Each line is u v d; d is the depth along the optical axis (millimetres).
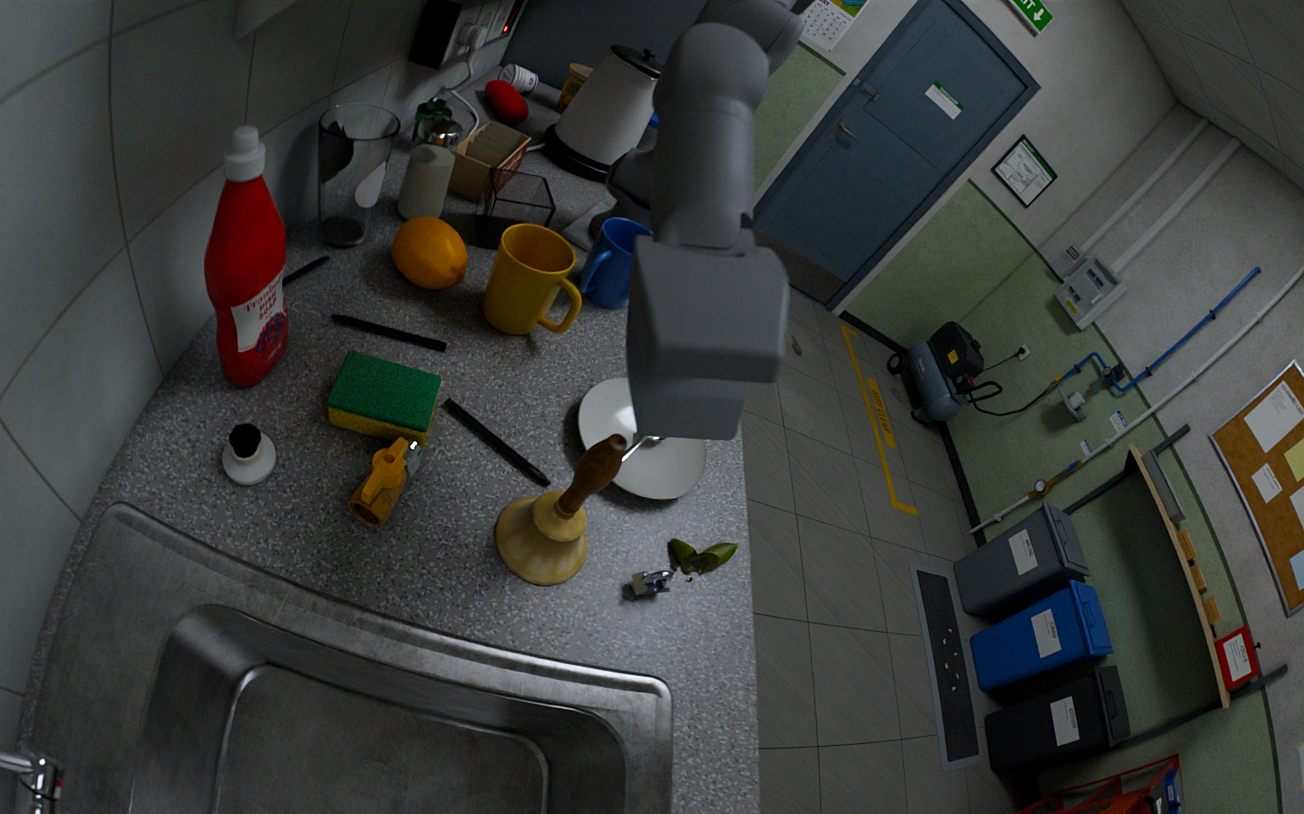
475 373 482
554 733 411
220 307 267
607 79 714
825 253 3011
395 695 367
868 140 2419
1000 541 2150
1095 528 1977
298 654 305
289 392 362
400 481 346
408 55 513
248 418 328
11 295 95
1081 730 1375
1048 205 2516
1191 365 1650
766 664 1507
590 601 410
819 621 1721
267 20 197
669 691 390
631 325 320
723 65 269
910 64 2045
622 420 540
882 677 1705
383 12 382
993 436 2784
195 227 269
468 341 500
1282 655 836
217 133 242
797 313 3038
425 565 354
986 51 1901
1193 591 1238
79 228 138
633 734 354
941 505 2659
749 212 290
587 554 435
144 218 201
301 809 289
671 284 238
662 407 313
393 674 305
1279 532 1032
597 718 351
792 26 288
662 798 328
